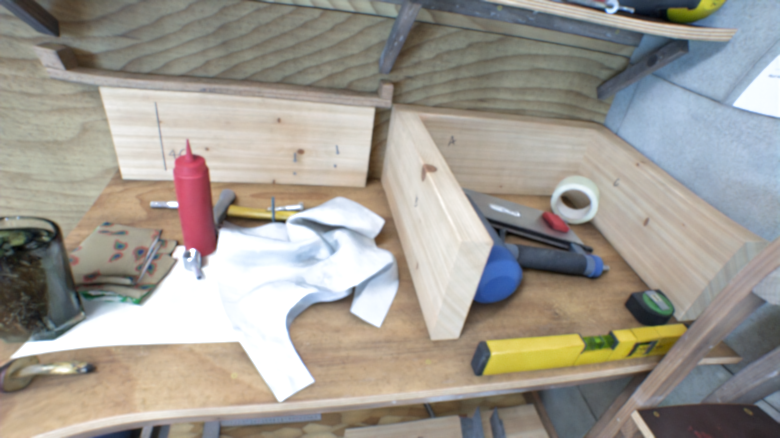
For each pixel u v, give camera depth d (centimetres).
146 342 54.5
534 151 100.0
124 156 81.2
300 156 89.3
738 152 73.2
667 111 87.2
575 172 106.6
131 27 73.1
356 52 84.1
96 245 64.9
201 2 73.0
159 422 53.9
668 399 85.8
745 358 72.4
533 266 77.6
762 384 67.3
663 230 80.1
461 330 66.0
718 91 76.7
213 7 73.9
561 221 89.6
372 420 112.2
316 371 55.8
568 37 91.0
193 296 62.5
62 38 72.8
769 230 69.0
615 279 83.9
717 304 53.4
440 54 87.8
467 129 92.8
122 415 46.6
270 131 84.7
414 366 59.0
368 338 61.7
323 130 86.9
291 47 81.0
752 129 71.5
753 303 52.1
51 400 47.4
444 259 57.9
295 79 84.8
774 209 68.5
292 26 78.8
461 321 62.1
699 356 58.7
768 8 72.5
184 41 76.1
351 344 60.3
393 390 55.3
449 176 66.3
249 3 74.8
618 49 95.0
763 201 69.7
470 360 61.5
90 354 51.9
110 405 47.3
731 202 74.0
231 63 80.4
